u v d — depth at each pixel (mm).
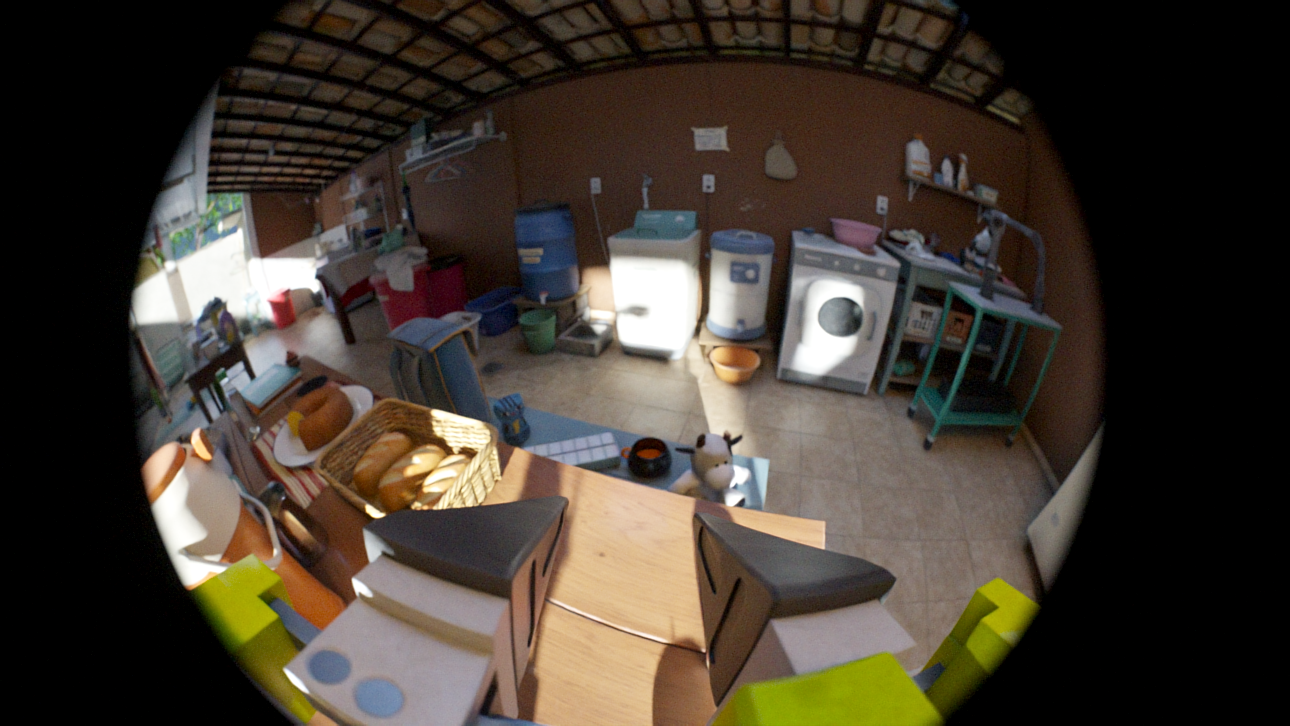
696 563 349
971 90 884
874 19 785
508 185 2692
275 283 3848
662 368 2212
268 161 2292
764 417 1715
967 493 975
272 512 286
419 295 2526
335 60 1199
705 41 1520
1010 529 688
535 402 1961
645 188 2205
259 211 3159
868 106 1375
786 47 1371
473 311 2700
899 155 1442
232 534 122
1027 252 1087
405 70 1619
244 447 483
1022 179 926
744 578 51
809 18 1081
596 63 2018
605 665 246
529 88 2222
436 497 382
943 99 1066
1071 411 652
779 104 1644
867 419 1589
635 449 913
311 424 490
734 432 1639
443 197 3016
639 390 2014
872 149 1519
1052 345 751
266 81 985
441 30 1312
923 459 1248
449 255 3207
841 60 1376
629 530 399
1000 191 1099
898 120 1318
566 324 2599
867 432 1502
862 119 1445
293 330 3724
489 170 2682
